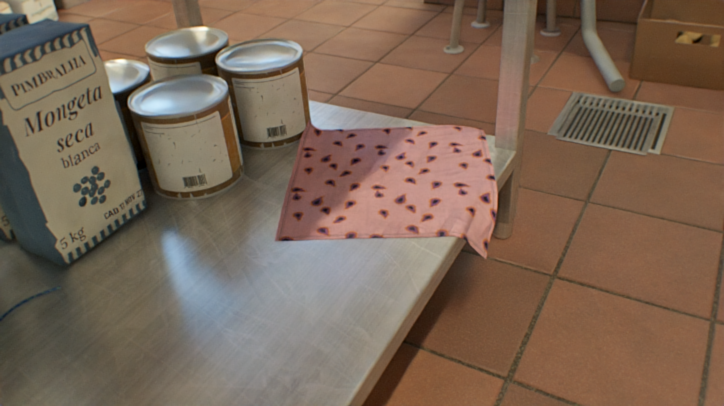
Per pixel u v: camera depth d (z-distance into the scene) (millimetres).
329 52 2053
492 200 970
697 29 1599
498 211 1162
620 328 998
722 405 870
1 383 718
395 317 767
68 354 750
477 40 2059
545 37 2042
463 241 918
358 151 1107
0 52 757
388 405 902
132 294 832
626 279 1089
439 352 980
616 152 1434
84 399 693
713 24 1933
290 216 954
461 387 921
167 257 892
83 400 692
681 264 1112
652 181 1330
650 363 938
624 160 1404
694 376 913
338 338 744
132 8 2571
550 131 1532
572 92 1702
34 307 822
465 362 961
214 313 792
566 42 1997
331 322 767
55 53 801
